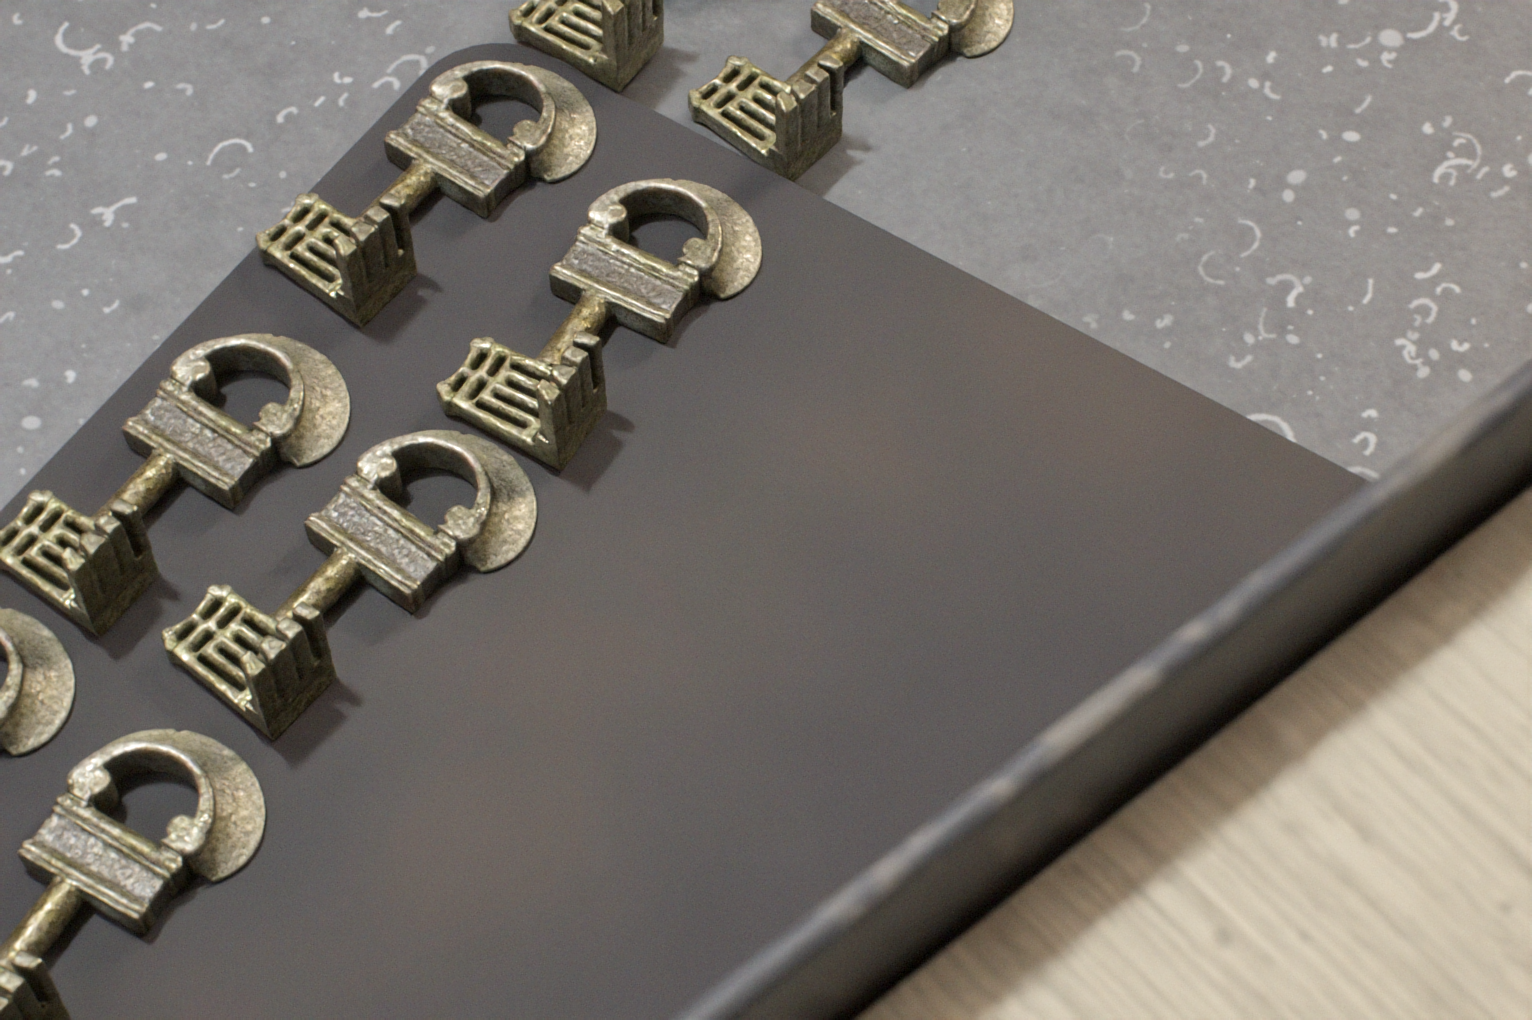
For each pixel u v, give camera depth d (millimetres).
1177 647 182
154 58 631
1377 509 187
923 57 621
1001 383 579
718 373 582
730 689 544
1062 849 189
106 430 577
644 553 560
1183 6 634
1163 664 181
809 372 581
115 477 571
